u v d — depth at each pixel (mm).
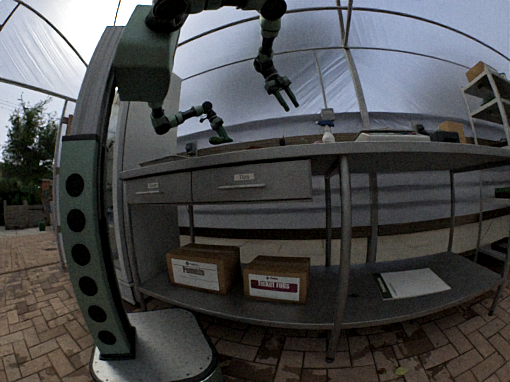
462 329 333
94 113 349
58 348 322
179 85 1523
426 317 582
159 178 777
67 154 303
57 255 1505
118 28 346
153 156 1268
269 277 786
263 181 635
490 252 558
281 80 694
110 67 359
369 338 623
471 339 234
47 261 1226
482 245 711
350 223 549
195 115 1060
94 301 315
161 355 381
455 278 521
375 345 560
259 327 874
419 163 666
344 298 544
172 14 318
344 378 429
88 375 288
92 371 210
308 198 594
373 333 651
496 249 516
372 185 1143
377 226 1128
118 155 960
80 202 325
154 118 867
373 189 1141
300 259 915
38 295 605
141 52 354
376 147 500
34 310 442
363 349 562
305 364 560
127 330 402
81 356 369
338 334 542
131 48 333
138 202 824
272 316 661
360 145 516
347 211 549
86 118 337
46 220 3340
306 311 671
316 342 697
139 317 557
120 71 364
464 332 306
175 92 1477
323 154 553
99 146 381
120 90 453
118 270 970
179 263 915
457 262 651
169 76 455
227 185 675
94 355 274
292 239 1297
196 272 889
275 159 615
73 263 299
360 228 1154
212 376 353
